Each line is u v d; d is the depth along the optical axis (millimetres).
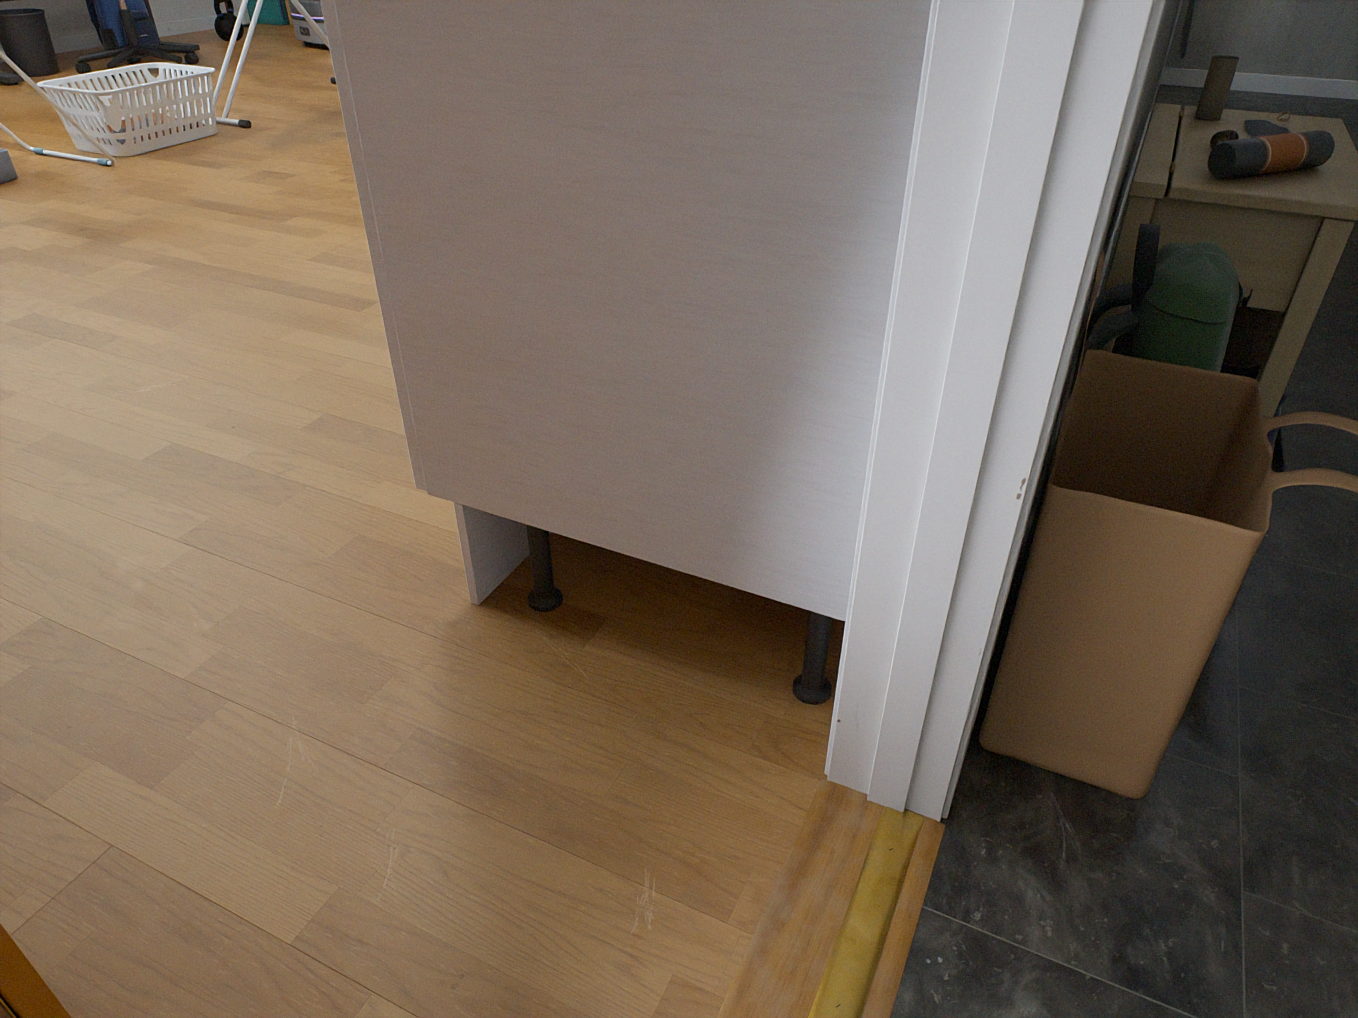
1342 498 1464
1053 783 1007
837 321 799
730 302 836
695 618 1229
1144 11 534
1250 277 1318
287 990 821
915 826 955
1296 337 1323
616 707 1098
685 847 941
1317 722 1079
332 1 859
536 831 957
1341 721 1080
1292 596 1266
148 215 2662
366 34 859
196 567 1319
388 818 970
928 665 850
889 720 908
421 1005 810
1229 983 826
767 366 854
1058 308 641
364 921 875
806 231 769
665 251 838
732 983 825
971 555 777
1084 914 881
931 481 748
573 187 846
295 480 1507
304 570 1313
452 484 1140
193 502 1454
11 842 946
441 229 939
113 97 3079
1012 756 1030
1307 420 915
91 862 927
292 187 2897
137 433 1632
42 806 983
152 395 1750
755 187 769
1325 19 3924
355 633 1205
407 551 1350
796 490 913
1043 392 677
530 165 854
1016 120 585
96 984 825
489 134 856
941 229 648
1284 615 1234
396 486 1492
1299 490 1483
